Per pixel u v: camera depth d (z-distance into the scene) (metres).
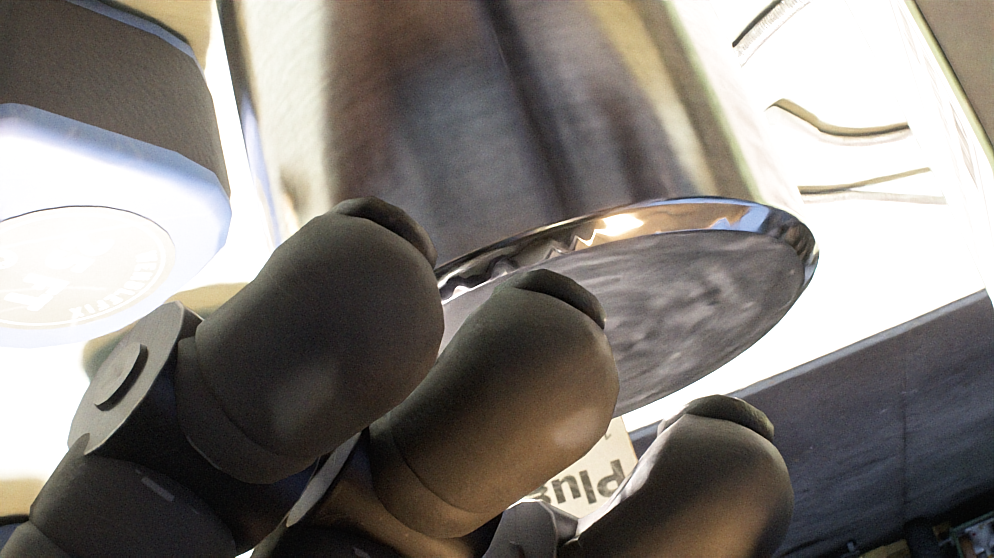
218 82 0.260
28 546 0.082
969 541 6.840
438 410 0.091
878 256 0.475
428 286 0.082
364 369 0.079
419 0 0.119
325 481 0.095
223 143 0.282
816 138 0.355
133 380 0.086
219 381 0.081
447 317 0.114
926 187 0.426
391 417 0.094
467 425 0.090
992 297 0.210
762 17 0.296
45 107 0.196
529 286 0.095
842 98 0.348
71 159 0.201
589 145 0.111
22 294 0.235
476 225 0.109
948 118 0.144
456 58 0.116
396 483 0.094
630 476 0.097
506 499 0.094
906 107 0.215
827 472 4.885
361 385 0.080
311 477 0.090
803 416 3.930
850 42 0.321
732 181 0.115
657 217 0.110
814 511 5.624
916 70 0.157
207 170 0.228
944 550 7.205
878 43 0.206
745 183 0.116
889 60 0.200
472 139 0.112
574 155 0.110
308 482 0.090
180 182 0.221
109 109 0.209
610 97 0.114
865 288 0.505
